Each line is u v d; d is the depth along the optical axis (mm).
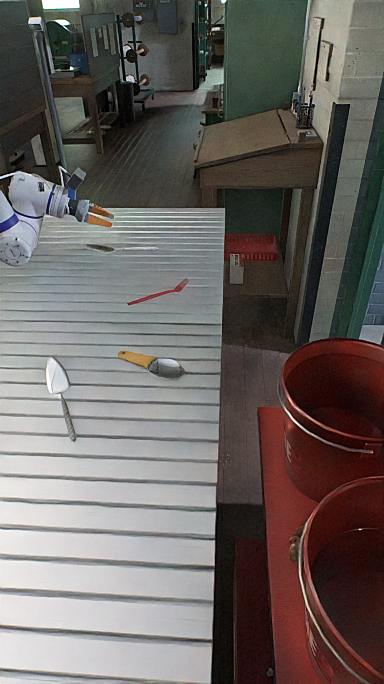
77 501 772
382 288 2487
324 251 2046
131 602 639
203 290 1324
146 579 663
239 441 1970
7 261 1306
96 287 1354
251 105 2596
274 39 2390
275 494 915
